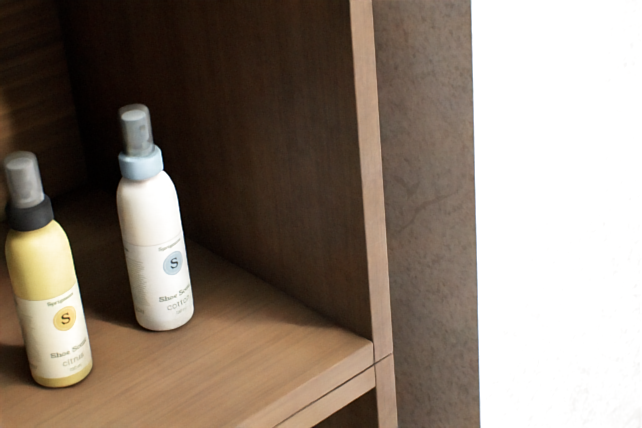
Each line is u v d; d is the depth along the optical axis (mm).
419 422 1042
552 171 939
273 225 931
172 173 1009
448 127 882
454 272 937
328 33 802
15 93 1044
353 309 897
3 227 1066
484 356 957
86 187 1113
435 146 900
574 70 917
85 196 1099
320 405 878
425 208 933
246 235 963
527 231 942
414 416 1044
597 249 1013
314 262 910
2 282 995
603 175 985
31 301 842
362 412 938
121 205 881
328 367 873
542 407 1033
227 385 865
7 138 1053
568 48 904
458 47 846
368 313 885
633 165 1008
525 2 857
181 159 991
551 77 902
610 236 1019
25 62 1041
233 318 931
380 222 859
